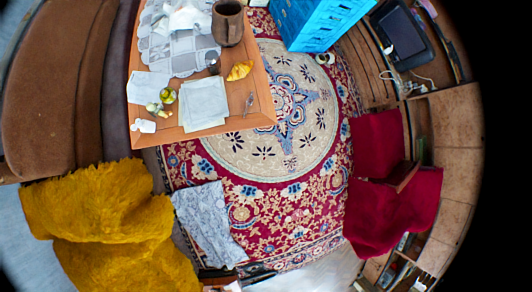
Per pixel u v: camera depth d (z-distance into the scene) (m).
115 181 0.453
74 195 0.347
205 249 0.910
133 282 0.410
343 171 1.002
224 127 0.504
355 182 0.867
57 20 0.182
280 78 1.012
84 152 0.469
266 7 1.023
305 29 0.702
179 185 1.004
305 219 0.998
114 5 0.549
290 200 1.001
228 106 0.505
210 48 0.506
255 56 0.507
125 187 0.499
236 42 0.472
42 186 0.253
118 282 0.344
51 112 0.284
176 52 0.505
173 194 0.945
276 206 1.000
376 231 0.569
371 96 0.868
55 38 0.217
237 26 0.385
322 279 0.989
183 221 0.974
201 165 1.006
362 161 0.830
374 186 0.648
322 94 1.010
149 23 0.508
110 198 0.397
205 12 0.509
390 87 0.621
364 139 0.791
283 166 1.004
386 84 0.654
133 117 0.505
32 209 0.225
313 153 1.005
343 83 1.011
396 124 0.624
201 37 0.509
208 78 0.479
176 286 0.560
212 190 0.977
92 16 0.386
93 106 0.541
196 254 0.996
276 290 0.992
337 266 0.991
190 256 0.910
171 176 1.005
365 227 0.689
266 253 0.995
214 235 0.955
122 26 0.645
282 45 1.016
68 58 0.326
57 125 0.316
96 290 0.230
